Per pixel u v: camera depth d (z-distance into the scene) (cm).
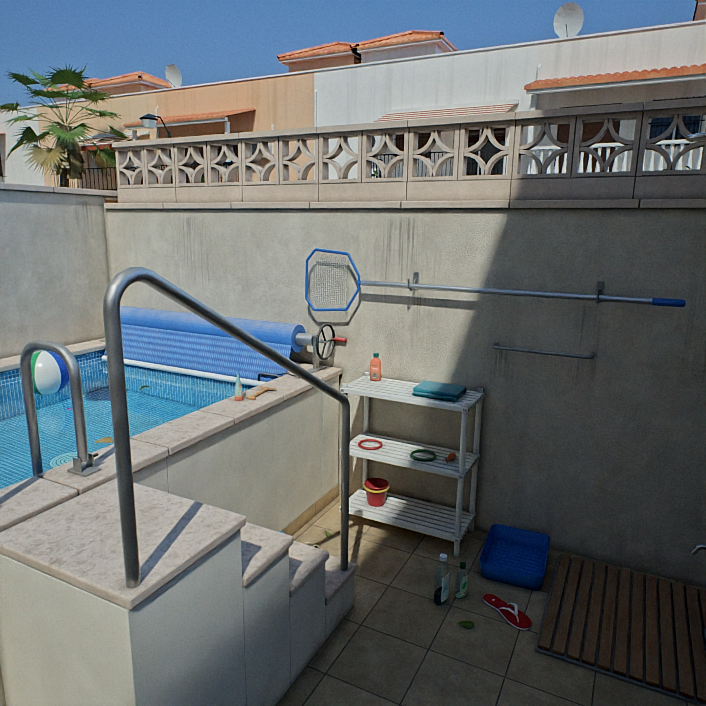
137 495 195.3
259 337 365.5
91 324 440.2
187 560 159.4
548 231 294.1
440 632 256.6
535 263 300.0
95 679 155.2
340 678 229.7
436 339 333.7
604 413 298.6
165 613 155.2
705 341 271.3
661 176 271.2
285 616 215.2
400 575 298.1
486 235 309.0
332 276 354.0
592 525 312.6
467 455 331.1
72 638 156.5
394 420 356.9
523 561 311.1
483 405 328.2
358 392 323.5
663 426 286.7
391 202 327.7
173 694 162.0
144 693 151.4
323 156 351.4
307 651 235.2
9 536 168.9
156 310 412.6
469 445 336.9
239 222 382.4
